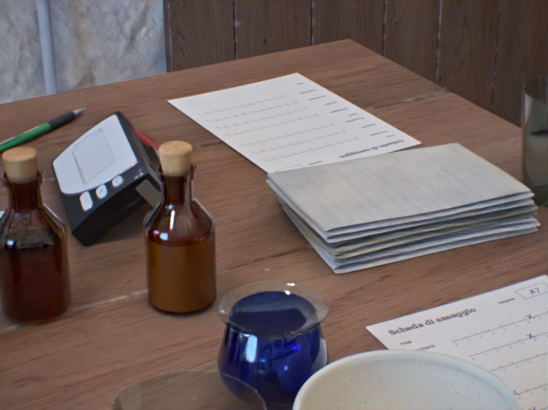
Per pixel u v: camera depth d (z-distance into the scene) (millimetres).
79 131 1074
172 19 2368
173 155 748
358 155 1023
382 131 1069
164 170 758
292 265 851
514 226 890
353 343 759
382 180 904
